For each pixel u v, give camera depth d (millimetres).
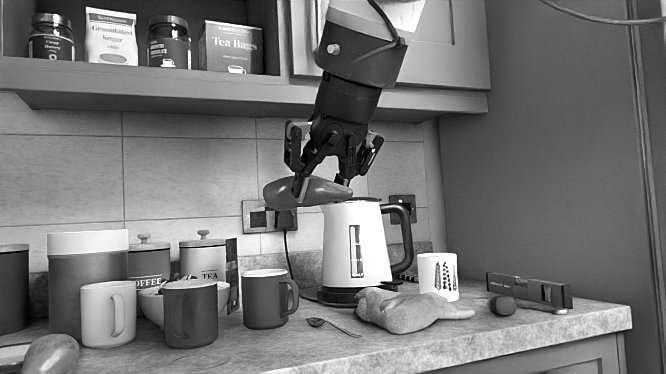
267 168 1201
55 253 772
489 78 1094
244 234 1164
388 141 1350
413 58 1015
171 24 970
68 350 550
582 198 933
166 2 1114
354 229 966
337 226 980
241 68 988
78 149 1037
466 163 1264
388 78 517
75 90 771
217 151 1156
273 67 963
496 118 1154
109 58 902
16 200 984
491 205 1176
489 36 1171
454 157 1311
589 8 910
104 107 1018
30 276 972
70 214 1020
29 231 988
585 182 926
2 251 831
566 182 967
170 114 1119
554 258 999
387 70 509
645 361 822
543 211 1024
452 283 932
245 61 993
